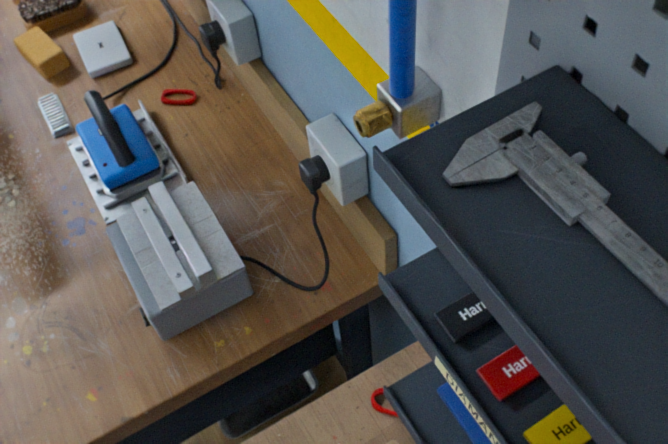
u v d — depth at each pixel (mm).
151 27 1340
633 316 333
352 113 859
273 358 1140
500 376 461
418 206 372
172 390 925
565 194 367
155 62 1284
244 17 1035
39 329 991
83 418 912
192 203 990
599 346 326
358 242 1033
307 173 895
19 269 1050
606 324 332
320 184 916
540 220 367
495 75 531
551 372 320
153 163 1083
